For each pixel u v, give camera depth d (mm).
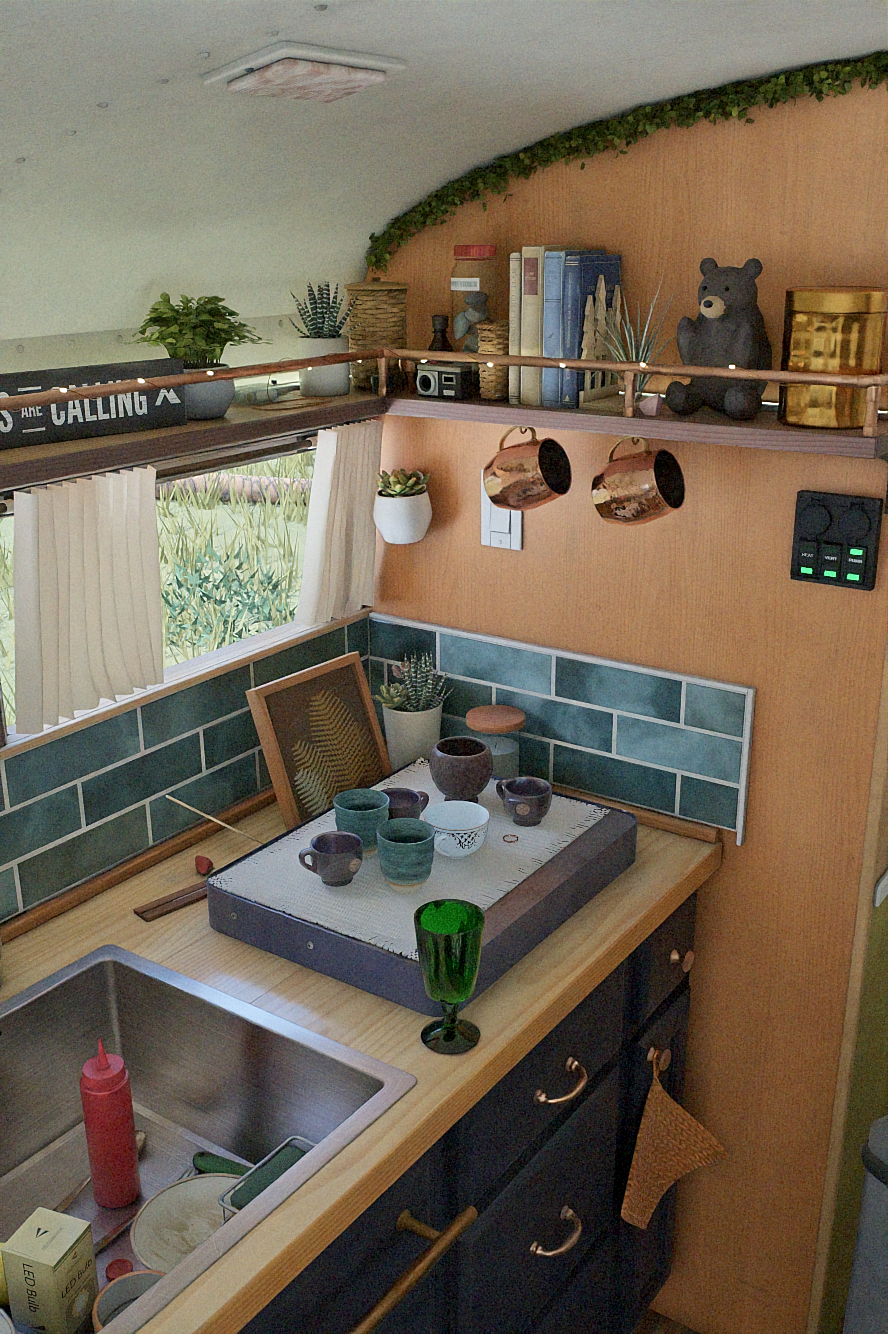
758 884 1817
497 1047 1366
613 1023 1660
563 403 1631
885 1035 1986
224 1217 1254
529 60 1244
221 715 1842
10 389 1349
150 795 1753
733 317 1499
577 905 1633
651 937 1723
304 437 1941
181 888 1701
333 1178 1177
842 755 1691
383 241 1852
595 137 1627
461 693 2018
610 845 1684
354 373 1840
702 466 1694
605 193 1668
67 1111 1528
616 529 1794
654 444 1725
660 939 1744
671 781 1841
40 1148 1499
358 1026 1404
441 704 1982
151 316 1506
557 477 1756
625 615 1823
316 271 1826
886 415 1520
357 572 1999
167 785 1777
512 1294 1553
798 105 1500
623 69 1350
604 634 1852
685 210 1613
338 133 1396
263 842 1828
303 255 1771
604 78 1384
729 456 1669
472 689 2003
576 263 1568
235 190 1486
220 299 1559
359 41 1077
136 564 1606
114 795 1698
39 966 1521
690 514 1723
